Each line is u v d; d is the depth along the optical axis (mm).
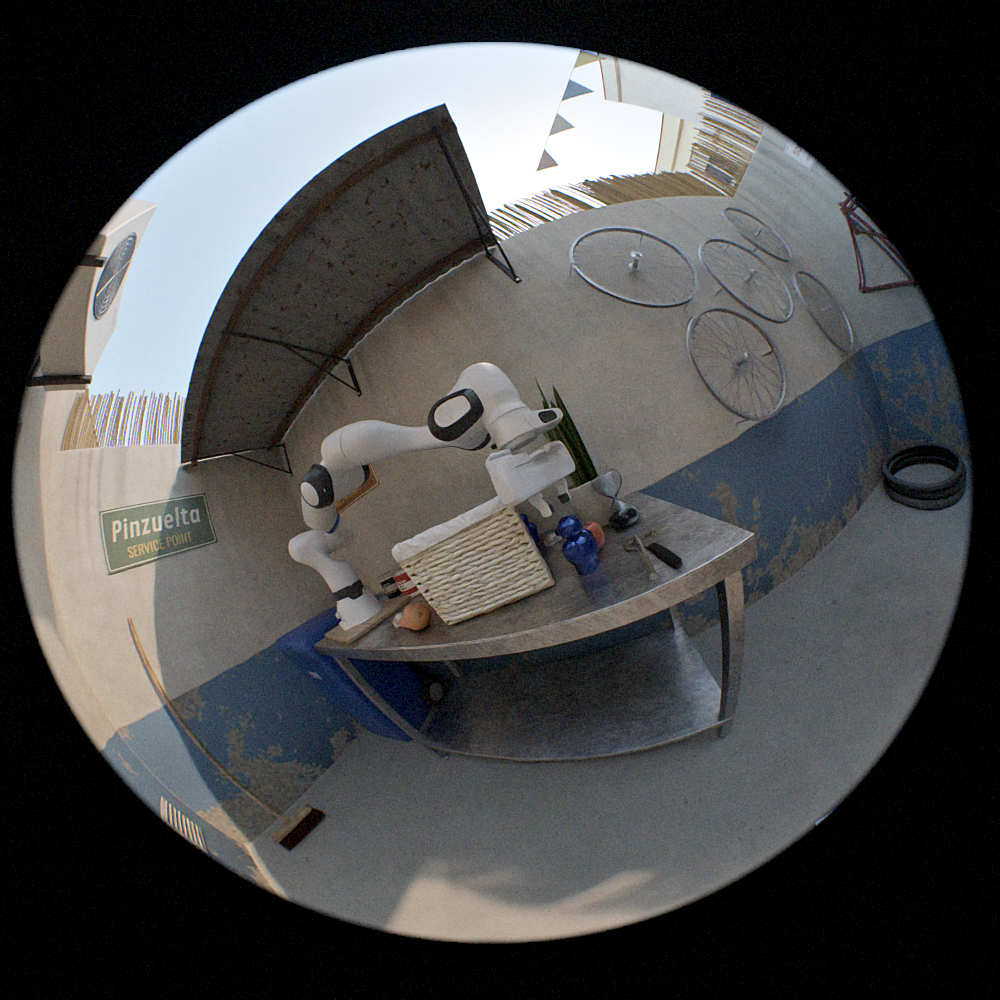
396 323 897
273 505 1151
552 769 394
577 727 451
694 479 635
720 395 553
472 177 269
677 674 449
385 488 1018
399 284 723
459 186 287
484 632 330
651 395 646
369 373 976
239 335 400
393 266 606
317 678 676
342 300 635
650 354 619
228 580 693
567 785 306
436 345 852
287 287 406
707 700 295
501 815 231
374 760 542
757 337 426
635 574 283
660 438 659
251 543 913
